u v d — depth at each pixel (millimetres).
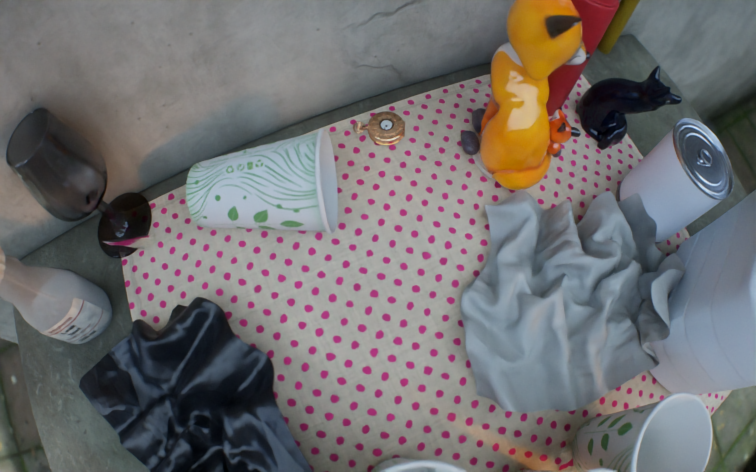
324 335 316
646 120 428
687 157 274
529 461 284
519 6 247
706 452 186
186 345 287
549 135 320
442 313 327
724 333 207
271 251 339
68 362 286
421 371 309
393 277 336
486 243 352
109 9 189
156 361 277
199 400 273
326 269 335
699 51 688
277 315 319
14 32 151
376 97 406
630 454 194
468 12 353
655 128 425
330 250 342
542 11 234
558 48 244
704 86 972
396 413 296
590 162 392
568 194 376
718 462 1002
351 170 370
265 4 256
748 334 184
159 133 312
